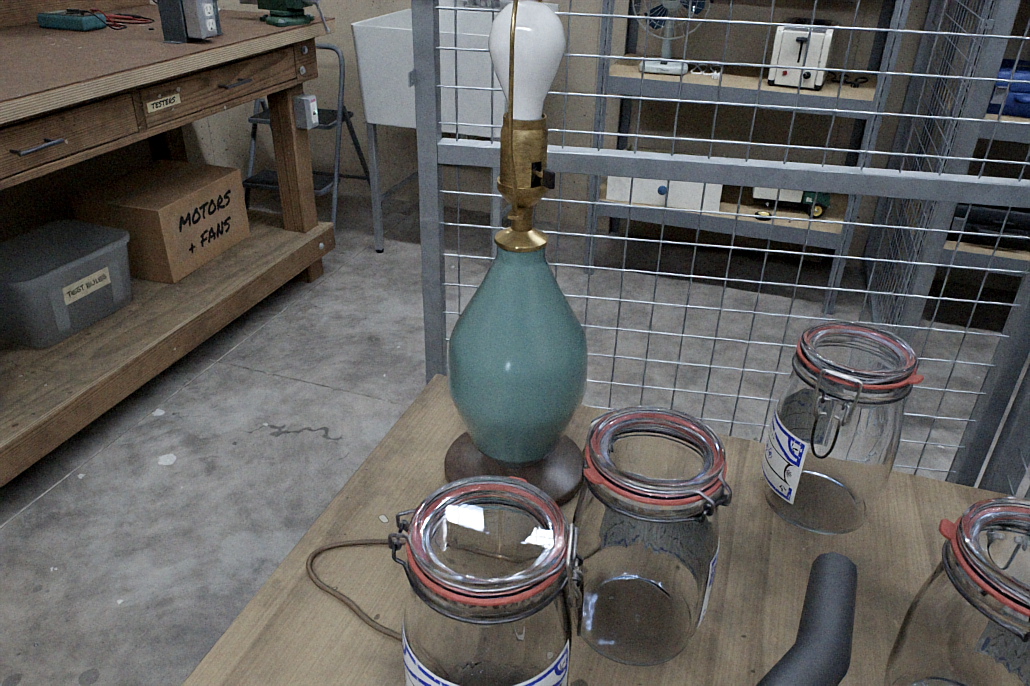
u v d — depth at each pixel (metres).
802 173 1.030
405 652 0.491
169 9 2.033
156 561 1.672
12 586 1.601
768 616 0.636
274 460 1.977
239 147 3.364
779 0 2.746
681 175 1.057
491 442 0.708
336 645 0.601
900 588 0.664
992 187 1.000
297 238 2.713
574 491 0.749
